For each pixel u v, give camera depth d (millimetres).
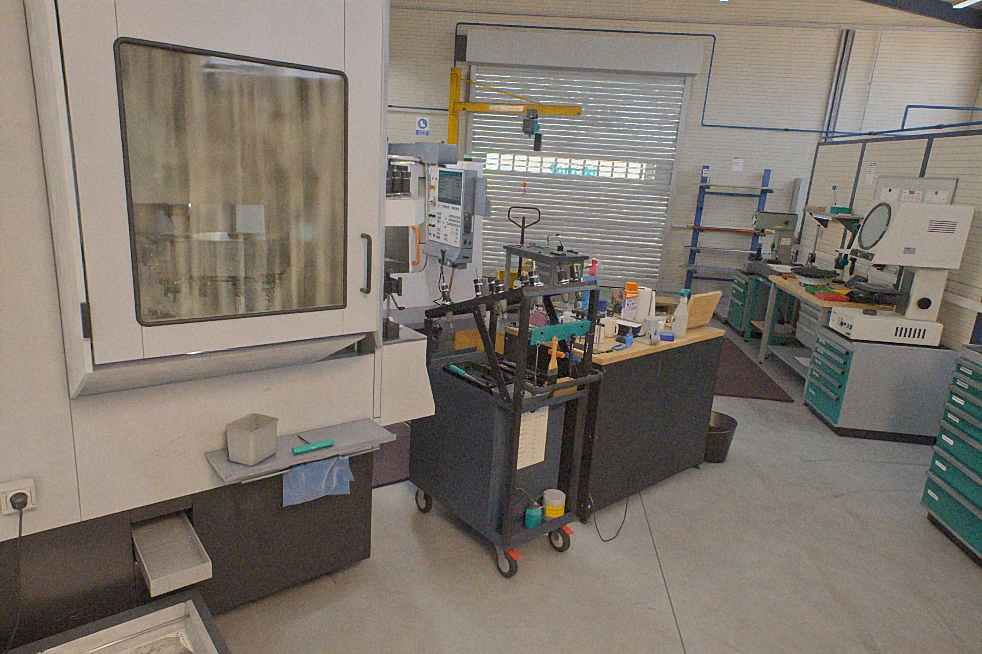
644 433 3548
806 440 4662
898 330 4633
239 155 2470
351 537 2628
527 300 2539
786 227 7392
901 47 8933
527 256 7138
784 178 9471
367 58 1748
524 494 3012
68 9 1343
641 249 9850
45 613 1995
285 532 2435
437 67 9514
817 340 5150
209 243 2046
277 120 2524
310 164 2566
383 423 2589
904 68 8992
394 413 2610
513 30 9300
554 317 3032
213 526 2254
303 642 2450
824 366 4992
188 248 2044
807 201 7526
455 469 3035
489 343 2736
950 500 3443
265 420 2169
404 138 9807
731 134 9386
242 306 3705
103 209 1460
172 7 1450
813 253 6419
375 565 2924
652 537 3296
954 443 3447
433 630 2552
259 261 2141
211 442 2156
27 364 1792
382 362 2516
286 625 2530
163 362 1644
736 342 7254
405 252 7113
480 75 9441
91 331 1491
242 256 2096
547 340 2667
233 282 2136
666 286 9995
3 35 1603
